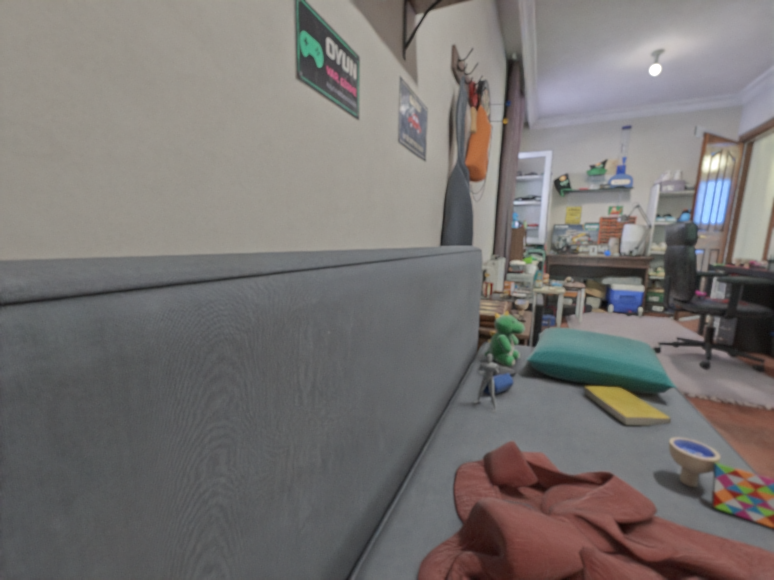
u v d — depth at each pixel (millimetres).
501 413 913
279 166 635
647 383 1001
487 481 637
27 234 335
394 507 613
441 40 1444
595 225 4773
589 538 508
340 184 827
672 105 4335
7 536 172
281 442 359
